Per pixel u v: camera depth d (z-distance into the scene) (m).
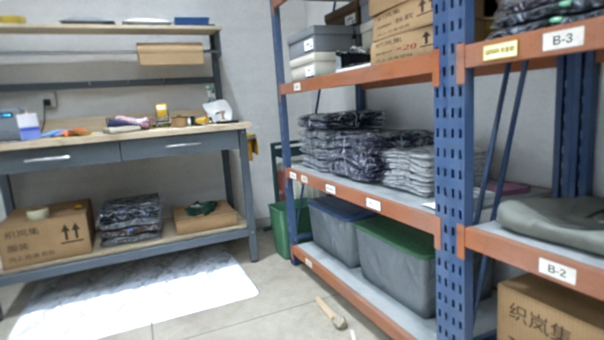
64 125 2.217
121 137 1.816
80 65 2.241
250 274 2.063
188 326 1.606
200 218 2.132
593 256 0.738
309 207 2.070
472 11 0.870
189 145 1.946
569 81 1.126
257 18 2.618
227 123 2.073
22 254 1.795
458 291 0.995
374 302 1.458
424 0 1.057
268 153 2.774
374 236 1.497
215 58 2.457
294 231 2.101
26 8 2.106
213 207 2.285
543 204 0.896
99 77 2.287
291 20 2.715
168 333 1.565
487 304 1.389
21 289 2.083
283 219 2.153
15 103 2.141
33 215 1.814
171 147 1.913
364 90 2.162
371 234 1.515
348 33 1.720
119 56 2.315
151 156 1.919
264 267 2.140
